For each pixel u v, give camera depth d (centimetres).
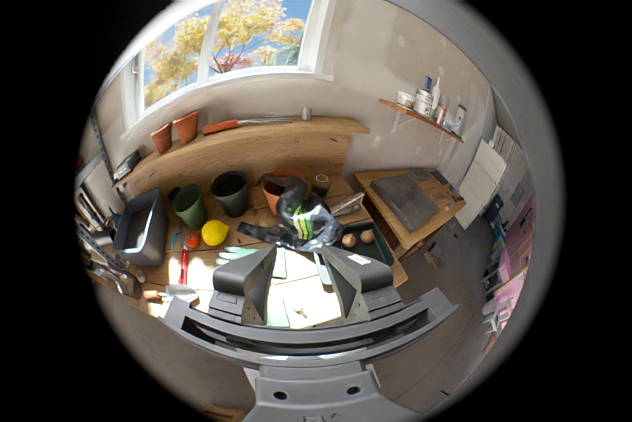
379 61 38.4
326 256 12.3
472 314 63.7
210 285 29.7
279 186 46.9
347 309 8.5
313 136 55.4
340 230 45.3
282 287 35.3
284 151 55.7
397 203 61.5
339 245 45.7
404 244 51.6
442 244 158.8
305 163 63.0
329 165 68.1
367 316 5.2
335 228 42.9
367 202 76.1
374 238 50.3
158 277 21.2
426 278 123.3
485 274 106.9
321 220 42.5
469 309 73.1
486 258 132.2
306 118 45.1
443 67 37.7
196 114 27.1
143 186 30.0
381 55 35.9
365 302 5.8
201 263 33.5
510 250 77.1
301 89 42.3
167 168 35.5
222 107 35.8
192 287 26.5
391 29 23.3
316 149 60.0
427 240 124.1
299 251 44.1
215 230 36.5
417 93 47.2
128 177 15.8
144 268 18.7
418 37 23.9
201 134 34.3
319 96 46.3
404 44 29.8
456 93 54.2
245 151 49.3
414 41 26.9
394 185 70.9
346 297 9.1
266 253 10.4
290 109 46.7
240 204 45.6
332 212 52.4
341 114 54.3
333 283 10.6
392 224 57.7
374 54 35.5
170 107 22.7
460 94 54.9
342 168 72.0
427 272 128.9
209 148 41.7
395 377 36.5
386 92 50.8
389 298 5.8
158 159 24.1
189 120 25.4
